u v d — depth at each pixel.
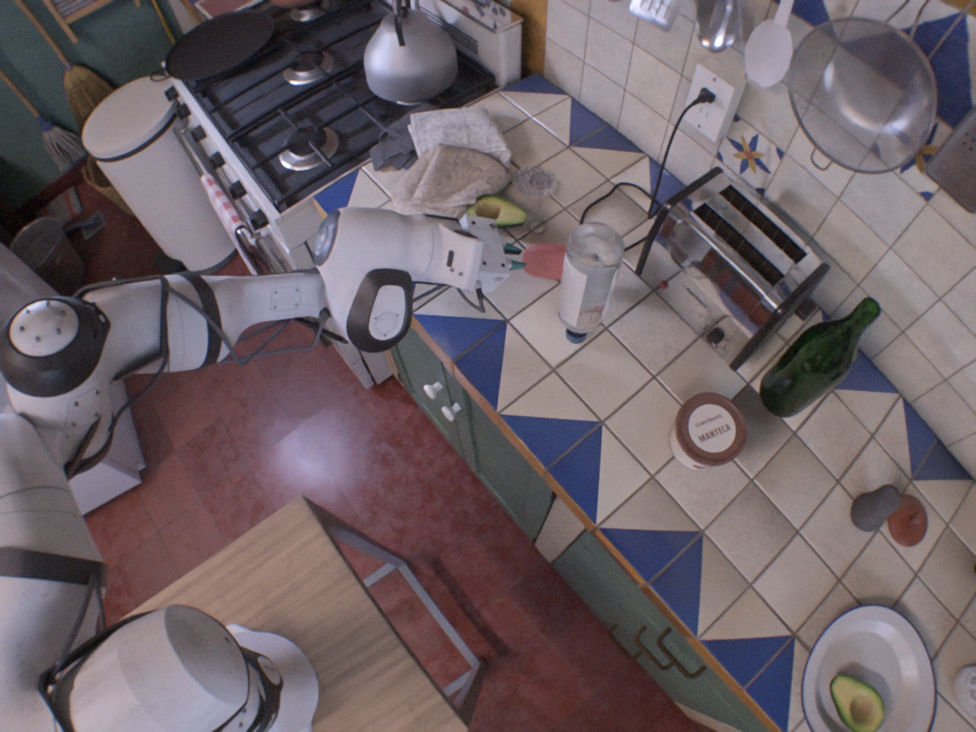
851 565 0.711
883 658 0.643
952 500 0.736
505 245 0.821
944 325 0.669
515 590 1.552
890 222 0.666
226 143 1.098
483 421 1.053
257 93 1.174
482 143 0.965
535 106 1.089
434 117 0.964
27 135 1.944
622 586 0.919
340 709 0.633
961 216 0.560
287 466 1.715
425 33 0.992
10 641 0.319
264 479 1.697
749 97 0.750
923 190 0.590
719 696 0.844
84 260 2.087
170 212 1.705
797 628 0.679
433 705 0.637
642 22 0.817
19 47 1.705
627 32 0.859
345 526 0.931
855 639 0.660
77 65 1.898
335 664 0.659
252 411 1.792
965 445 0.733
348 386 1.823
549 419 0.821
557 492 0.819
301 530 0.733
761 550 0.730
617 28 0.871
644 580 0.726
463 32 1.109
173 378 1.847
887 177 0.629
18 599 0.329
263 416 1.784
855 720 0.593
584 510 0.766
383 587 1.561
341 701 0.638
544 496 0.981
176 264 1.952
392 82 1.034
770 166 0.802
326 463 1.718
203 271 2.009
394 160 1.007
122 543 1.602
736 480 0.774
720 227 0.761
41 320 0.418
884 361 0.817
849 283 0.799
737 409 0.743
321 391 1.817
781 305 0.687
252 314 0.712
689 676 0.786
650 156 1.027
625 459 0.793
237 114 1.147
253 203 1.155
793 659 0.660
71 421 0.461
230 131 1.124
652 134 0.983
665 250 0.798
